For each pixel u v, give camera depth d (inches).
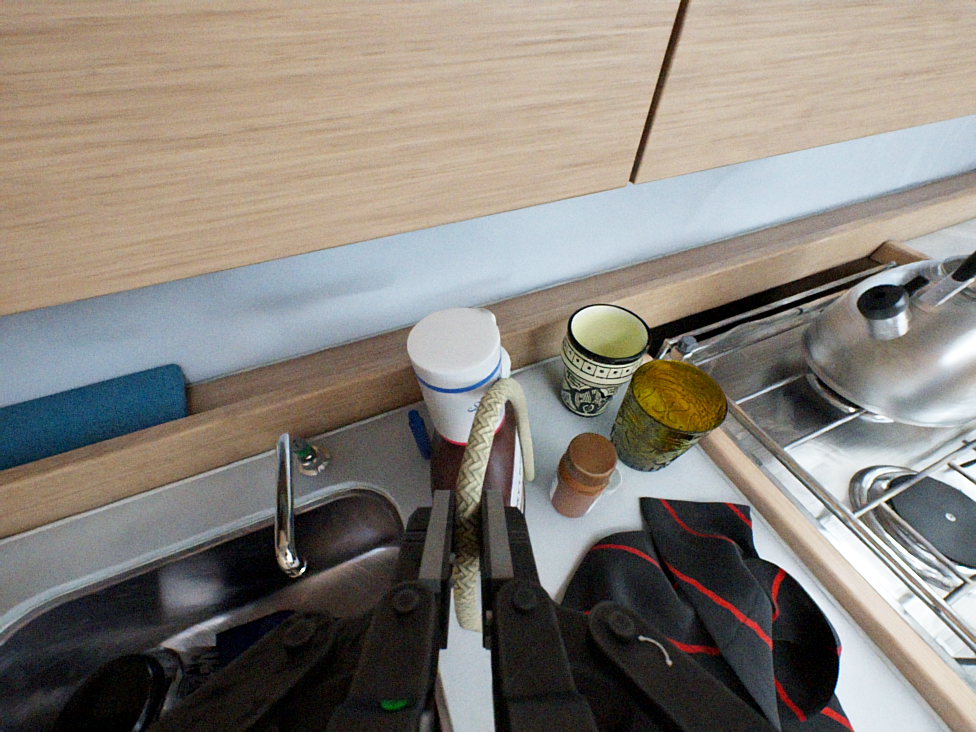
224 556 13.48
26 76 3.89
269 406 12.86
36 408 12.88
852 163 22.06
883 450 16.35
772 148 9.15
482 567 3.59
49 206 4.71
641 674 2.27
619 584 10.33
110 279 5.59
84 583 11.85
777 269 20.37
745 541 11.36
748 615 9.51
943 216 24.17
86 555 12.07
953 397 13.81
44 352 12.06
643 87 6.65
